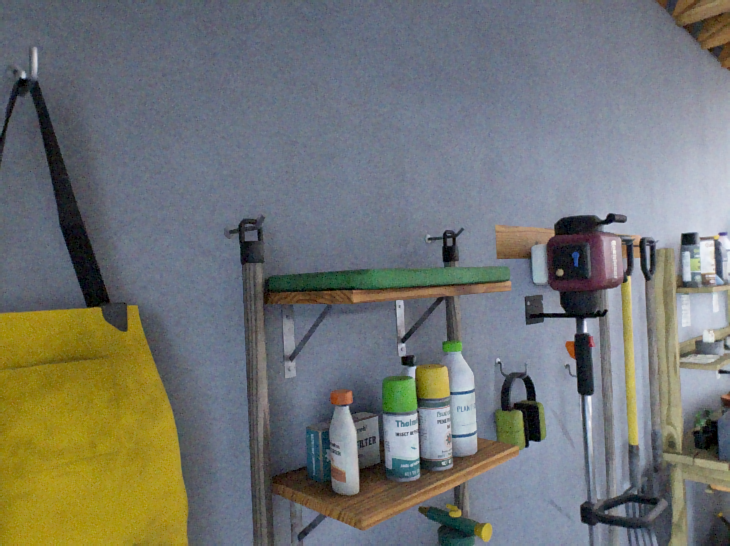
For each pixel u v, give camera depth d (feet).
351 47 3.562
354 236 3.520
